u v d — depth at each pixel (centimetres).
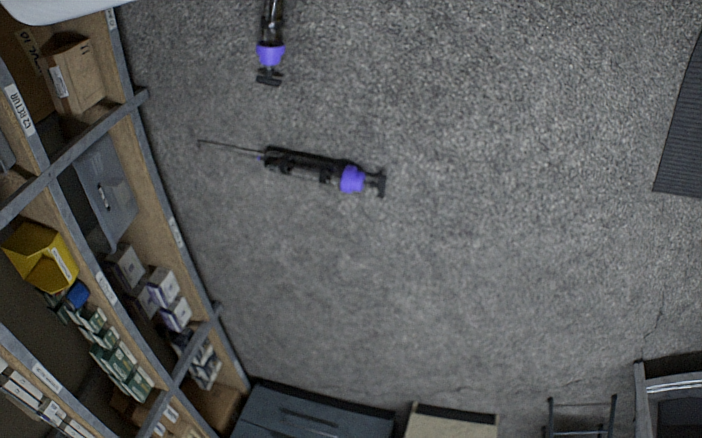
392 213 125.1
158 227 145.0
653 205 95.1
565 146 95.2
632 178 93.2
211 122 123.1
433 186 115.0
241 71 109.0
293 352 194.7
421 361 169.1
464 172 109.3
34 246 94.3
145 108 127.0
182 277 160.9
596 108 86.2
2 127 77.6
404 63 95.5
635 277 111.3
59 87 99.2
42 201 91.8
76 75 97.8
